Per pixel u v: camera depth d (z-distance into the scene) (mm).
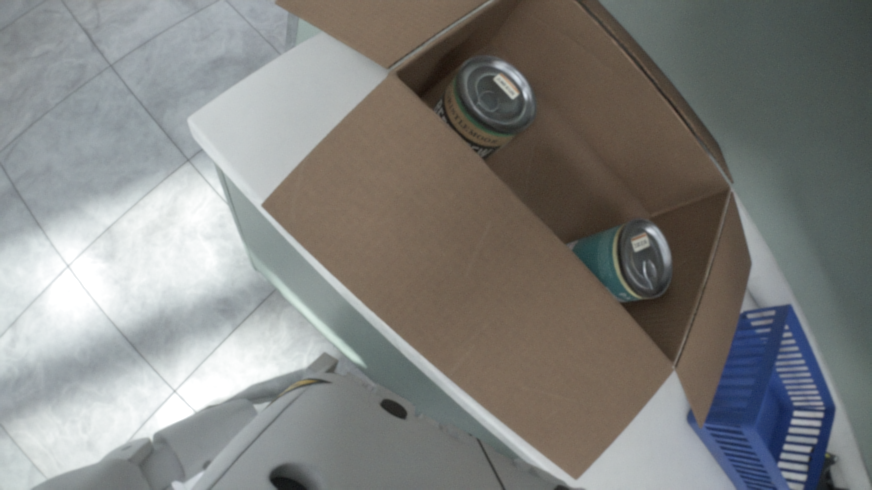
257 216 469
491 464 69
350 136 257
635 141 452
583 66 425
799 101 371
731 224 395
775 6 324
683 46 435
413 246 265
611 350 287
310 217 256
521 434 280
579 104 467
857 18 266
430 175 265
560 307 280
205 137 331
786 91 376
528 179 447
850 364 521
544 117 481
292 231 255
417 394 652
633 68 386
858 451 589
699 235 395
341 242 259
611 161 498
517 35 448
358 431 54
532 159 457
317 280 489
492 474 64
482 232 271
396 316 265
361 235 260
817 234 453
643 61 396
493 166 433
